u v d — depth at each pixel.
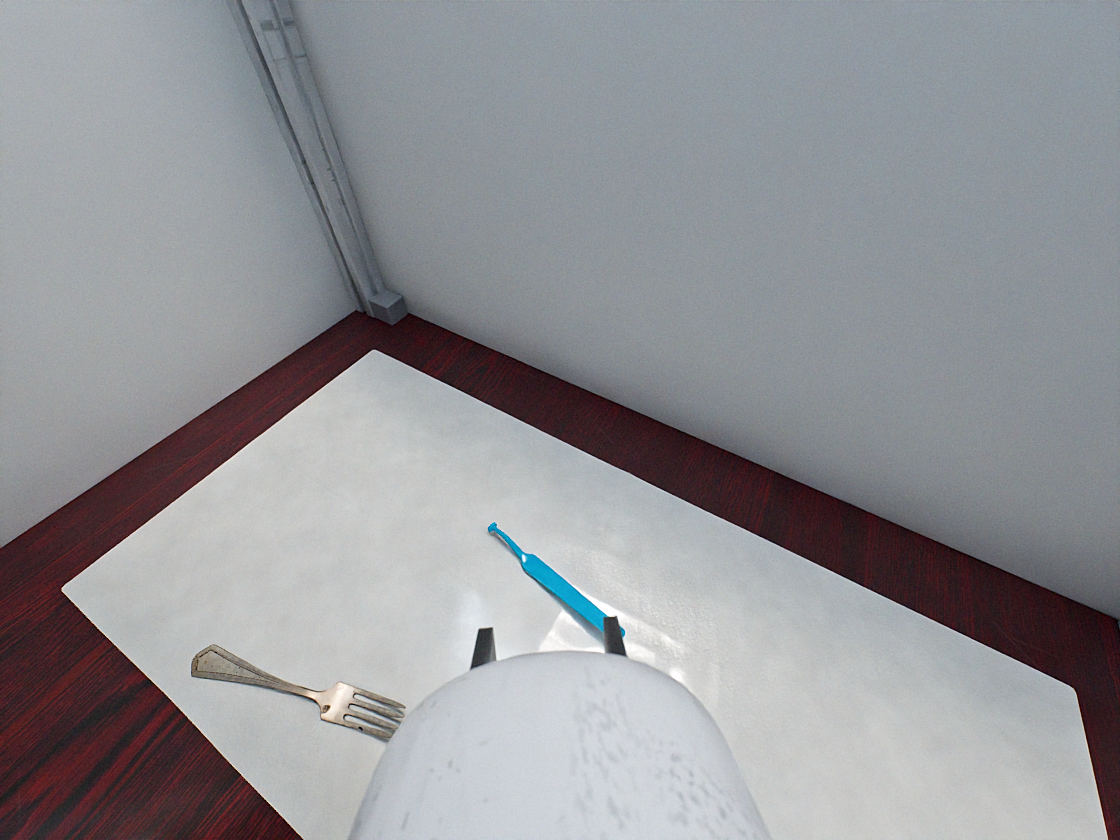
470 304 0.591
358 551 0.430
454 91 0.394
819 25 0.250
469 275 0.552
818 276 0.340
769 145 0.300
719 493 0.486
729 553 0.439
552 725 0.071
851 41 0.248
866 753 0.336
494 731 0.071
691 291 0.406
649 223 0.382
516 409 0.560
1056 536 0.384
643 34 0.295
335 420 0.539
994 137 0.245
